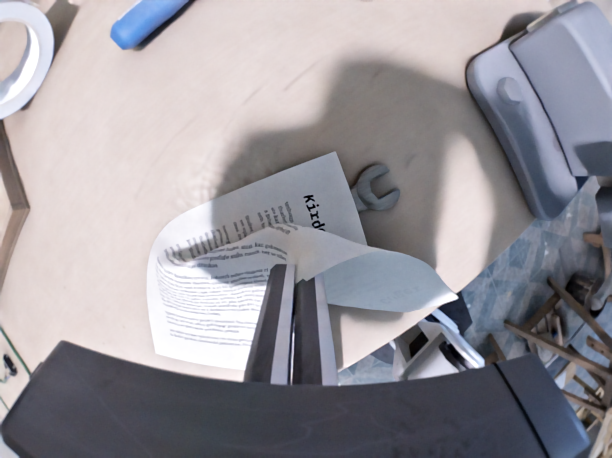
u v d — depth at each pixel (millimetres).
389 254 103
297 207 141
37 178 146
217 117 139
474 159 140
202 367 166
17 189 141
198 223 147
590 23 55
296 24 129
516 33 122
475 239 148
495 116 124
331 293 136
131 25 106
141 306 159
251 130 141
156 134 141
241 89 137
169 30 130
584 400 626
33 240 155
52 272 159
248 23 129
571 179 125
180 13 127
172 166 144
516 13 118
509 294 1093
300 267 88
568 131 106
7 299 168
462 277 152
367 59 132
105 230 151
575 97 86
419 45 129
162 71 135
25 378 190
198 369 166
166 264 130
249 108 139
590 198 997
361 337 159
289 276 85
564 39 68
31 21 81
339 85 136
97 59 132
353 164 143
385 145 140
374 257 112
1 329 175
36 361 180
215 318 152
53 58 129
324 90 136
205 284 128
